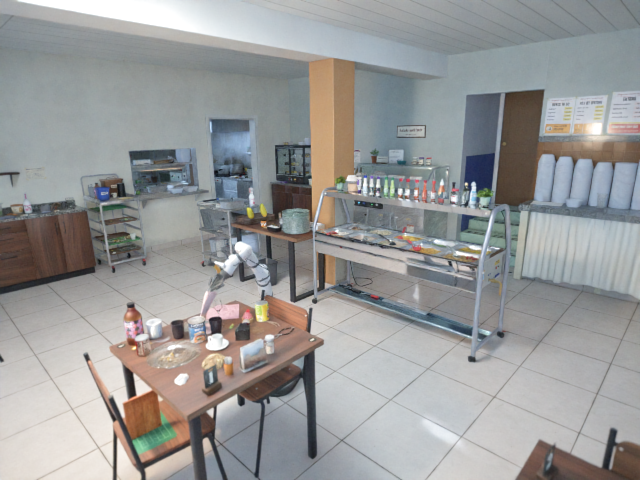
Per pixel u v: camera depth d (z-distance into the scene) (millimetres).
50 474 2234
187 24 2930
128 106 5885
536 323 3888
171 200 6605
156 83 6117
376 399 2818
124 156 5961
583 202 4728
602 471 1291
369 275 5257
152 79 6065
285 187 7597
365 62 4417
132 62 5823
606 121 4578
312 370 2169
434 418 2624
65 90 5291
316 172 4526
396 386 2959
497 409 2699
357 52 4296
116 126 5813
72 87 5342
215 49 5021
